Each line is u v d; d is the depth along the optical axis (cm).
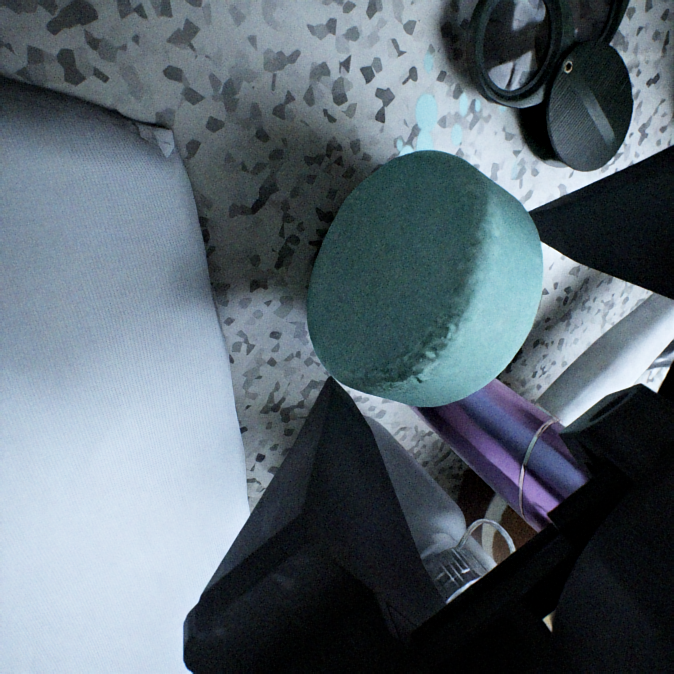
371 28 15.7
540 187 21.5
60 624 17.9
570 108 18.5
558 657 6.6
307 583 8.3
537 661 7.4
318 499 9.4
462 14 16.8
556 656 6.6
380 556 10.2
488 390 18.4
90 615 18.3
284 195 16.6
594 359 23.5
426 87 17.3
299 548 8.0
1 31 11.9
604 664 5.7
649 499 5.7
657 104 22.6
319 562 8.2
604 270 13.9
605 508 7.4
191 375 16.5
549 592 8.4
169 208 14.3
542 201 21.8
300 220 17.2
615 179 11.8
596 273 25.5
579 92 18.4
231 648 8.5
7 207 12.6
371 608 8.7
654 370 32.0
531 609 8.5
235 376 18.5
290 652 8.9
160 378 16.0
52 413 14.5
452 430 18.6
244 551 8.9
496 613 8.2
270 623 8.5
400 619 9.0
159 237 14.3
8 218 12.7
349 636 8.5
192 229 15.0
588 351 24.0
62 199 13.0
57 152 12.8
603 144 20.0
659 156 10.9
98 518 16.7
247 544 9.1
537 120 19.7
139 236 14.0
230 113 14.8
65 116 12.8
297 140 16.0
